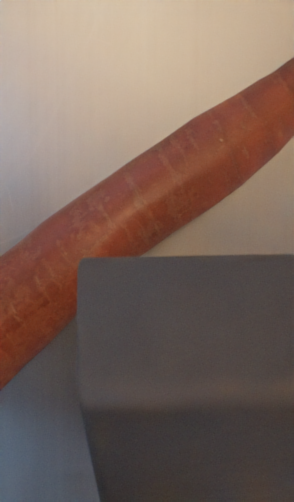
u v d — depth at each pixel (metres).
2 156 0.164
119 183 0.150
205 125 0.150
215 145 0.148
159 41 0.163
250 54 0.165
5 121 0.162
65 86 0.162
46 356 0.173
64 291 0.147
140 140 0.166
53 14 0.160
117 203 0.147
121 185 0.149
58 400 0.175
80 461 0.178
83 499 0.180
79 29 0.161
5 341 0.146
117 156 0.166
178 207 0.150
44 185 0.166
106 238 0.146
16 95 0.162
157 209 0.148
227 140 0.149
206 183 0.149
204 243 0.172
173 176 0.148
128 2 0.161
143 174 0.149
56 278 0.145
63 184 0.166
